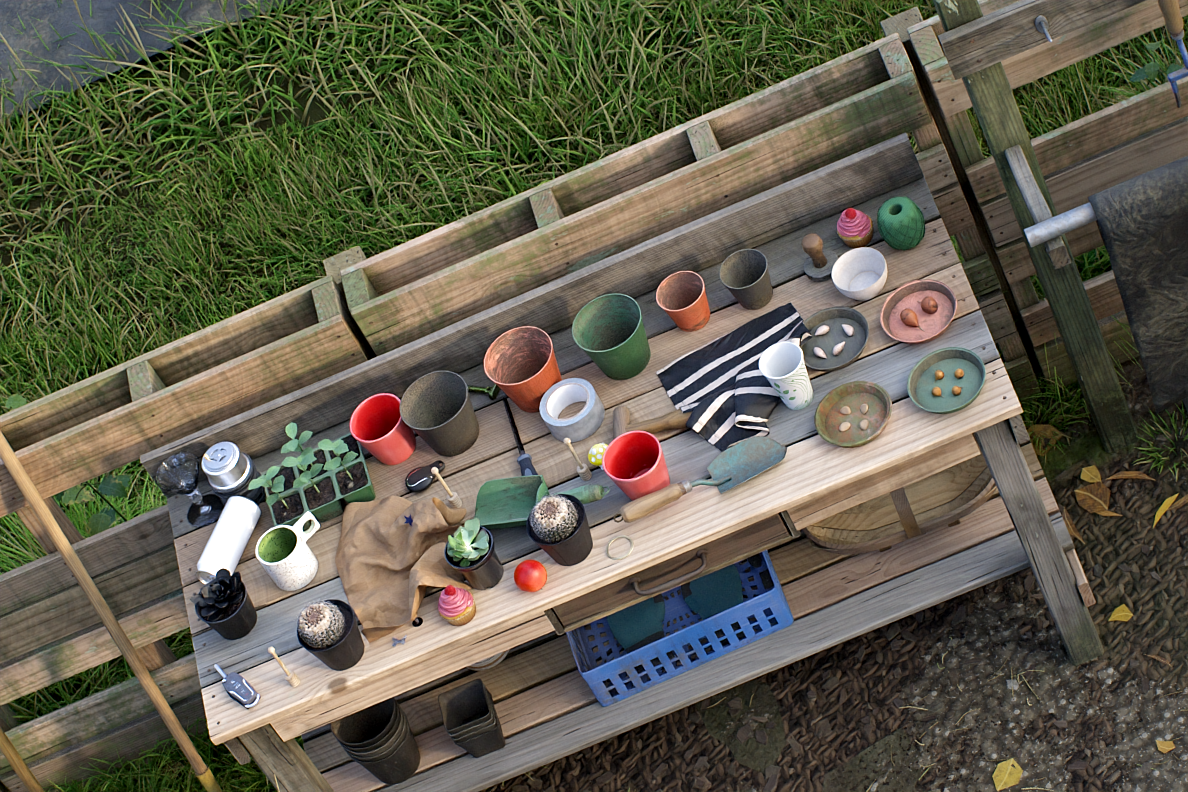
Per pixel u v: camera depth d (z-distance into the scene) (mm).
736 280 6185
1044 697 6424
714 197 6242
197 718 6967
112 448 6359
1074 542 6616
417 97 7908
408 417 6178
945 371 5928
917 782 6406
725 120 6264
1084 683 6414
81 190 8121
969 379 5900
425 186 7806
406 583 6051
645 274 6243
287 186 7939
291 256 7812
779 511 5893
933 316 6013
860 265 6123
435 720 6547
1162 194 5835
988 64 5865
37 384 7818
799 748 6542
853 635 6347
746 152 6179
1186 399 6706
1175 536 6545
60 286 8020
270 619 6112
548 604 5930
